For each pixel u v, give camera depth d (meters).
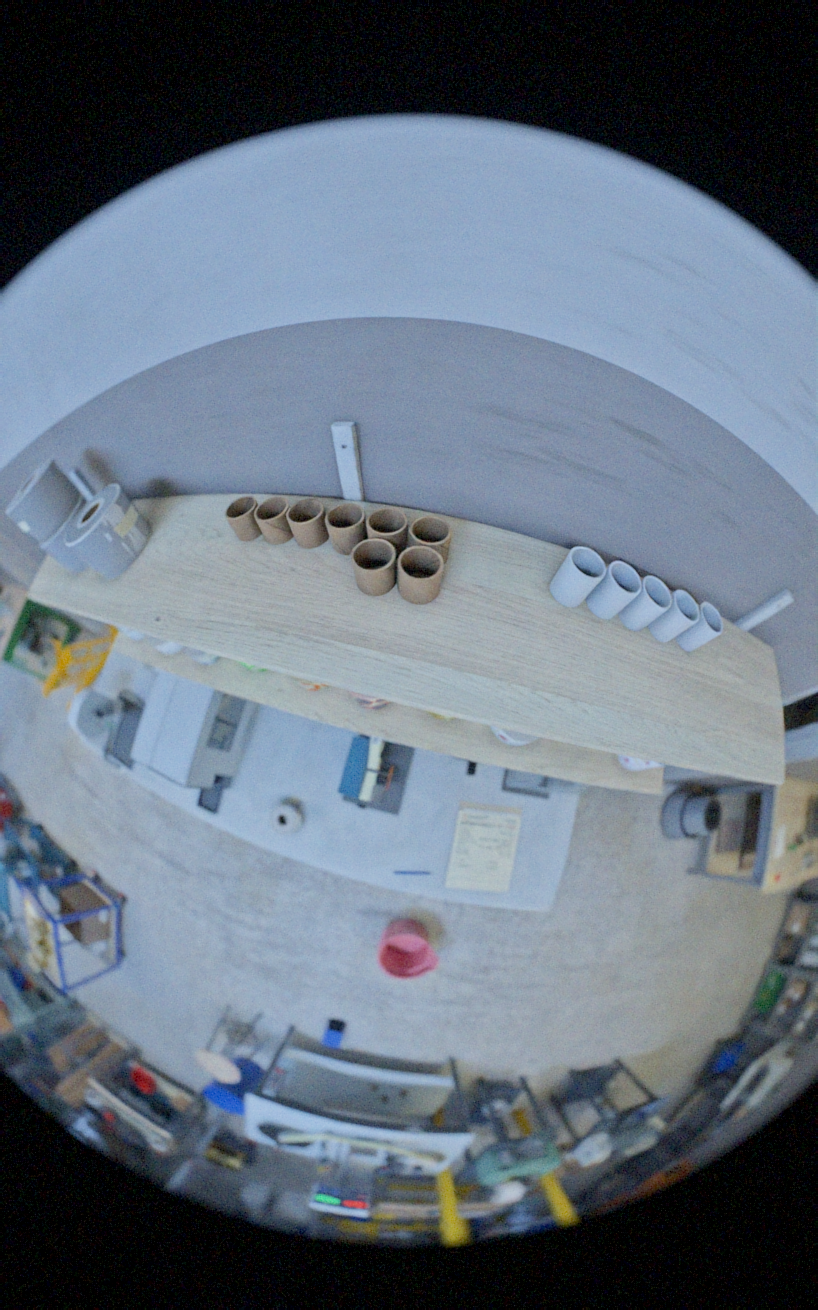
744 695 0.326
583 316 0.120
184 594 0.350
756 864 1.114
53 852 1.433
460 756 0.651
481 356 0.190
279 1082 0.713
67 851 1.577
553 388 0.201
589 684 0.324
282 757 1.139
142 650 0.708
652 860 1.788
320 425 0.297
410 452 0.320
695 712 0.316
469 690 0.319
